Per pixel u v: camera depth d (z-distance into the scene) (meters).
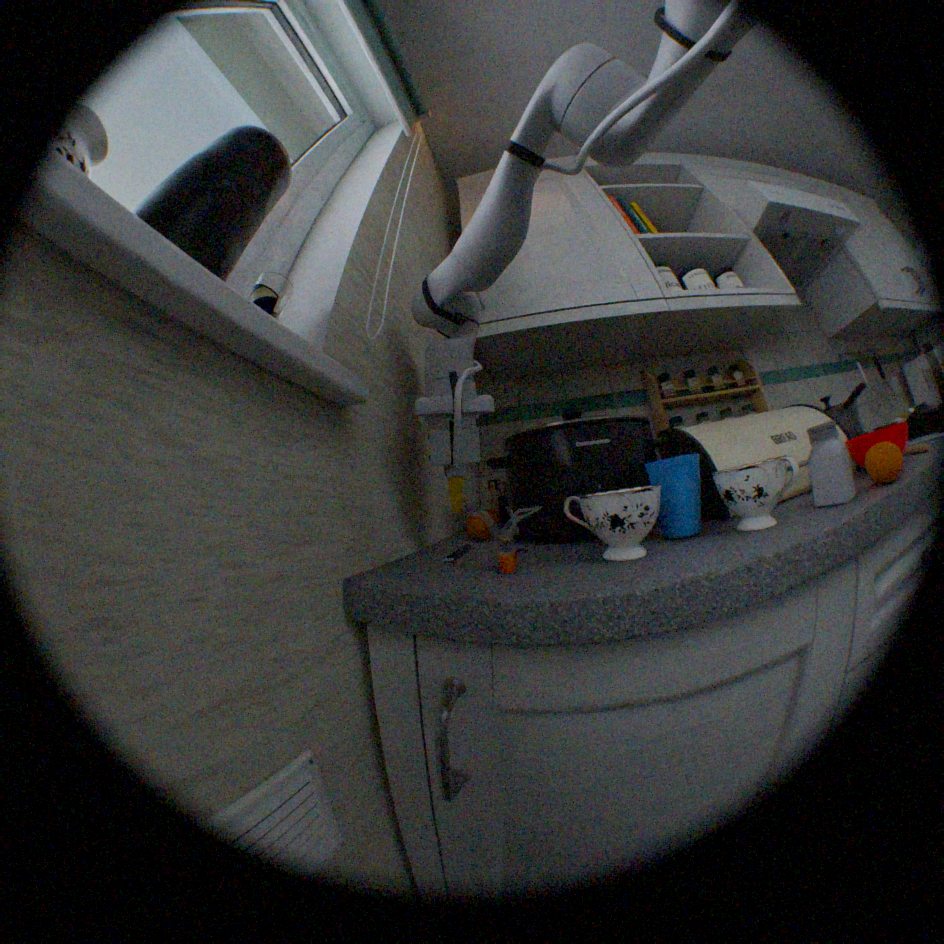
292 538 0.167
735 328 0.529
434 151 0.795
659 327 0.572
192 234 0.097
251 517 0.138
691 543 0.201
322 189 0.381
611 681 0.125
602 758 0.094
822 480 0.129
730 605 0.106
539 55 0.411
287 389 0.187
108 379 0.061
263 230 0.279
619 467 0.336
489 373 0.893
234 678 0.081
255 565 0.130
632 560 0.204
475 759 0.122
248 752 0.056
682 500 0.231
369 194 0.337
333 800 0.072
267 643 0.115
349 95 0.436
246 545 0.128
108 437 0.060
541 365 0.784
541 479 0.375
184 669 0.058
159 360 0.090
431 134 0.722
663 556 0.190
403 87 0.474
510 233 0.238
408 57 0.424
